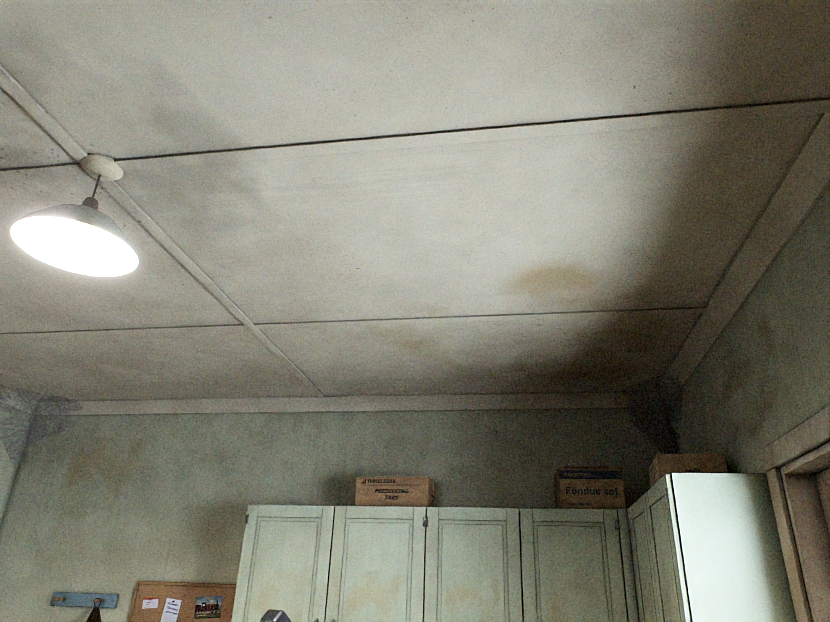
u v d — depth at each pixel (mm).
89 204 1620
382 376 3237
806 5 1177
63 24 1274
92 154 1647
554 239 1963
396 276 2225
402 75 1368
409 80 1381
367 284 2289
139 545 3465
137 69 1378
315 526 3035
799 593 1771
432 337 2732
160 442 3717
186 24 1264
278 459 3550
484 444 3394
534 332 2643
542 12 1210
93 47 1326
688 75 1341
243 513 3447
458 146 1576
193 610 3258
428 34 1266
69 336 2868
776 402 1920
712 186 1690
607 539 2795
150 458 3683
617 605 2677
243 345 2898
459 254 2068
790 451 1793
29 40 1315
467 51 1302
